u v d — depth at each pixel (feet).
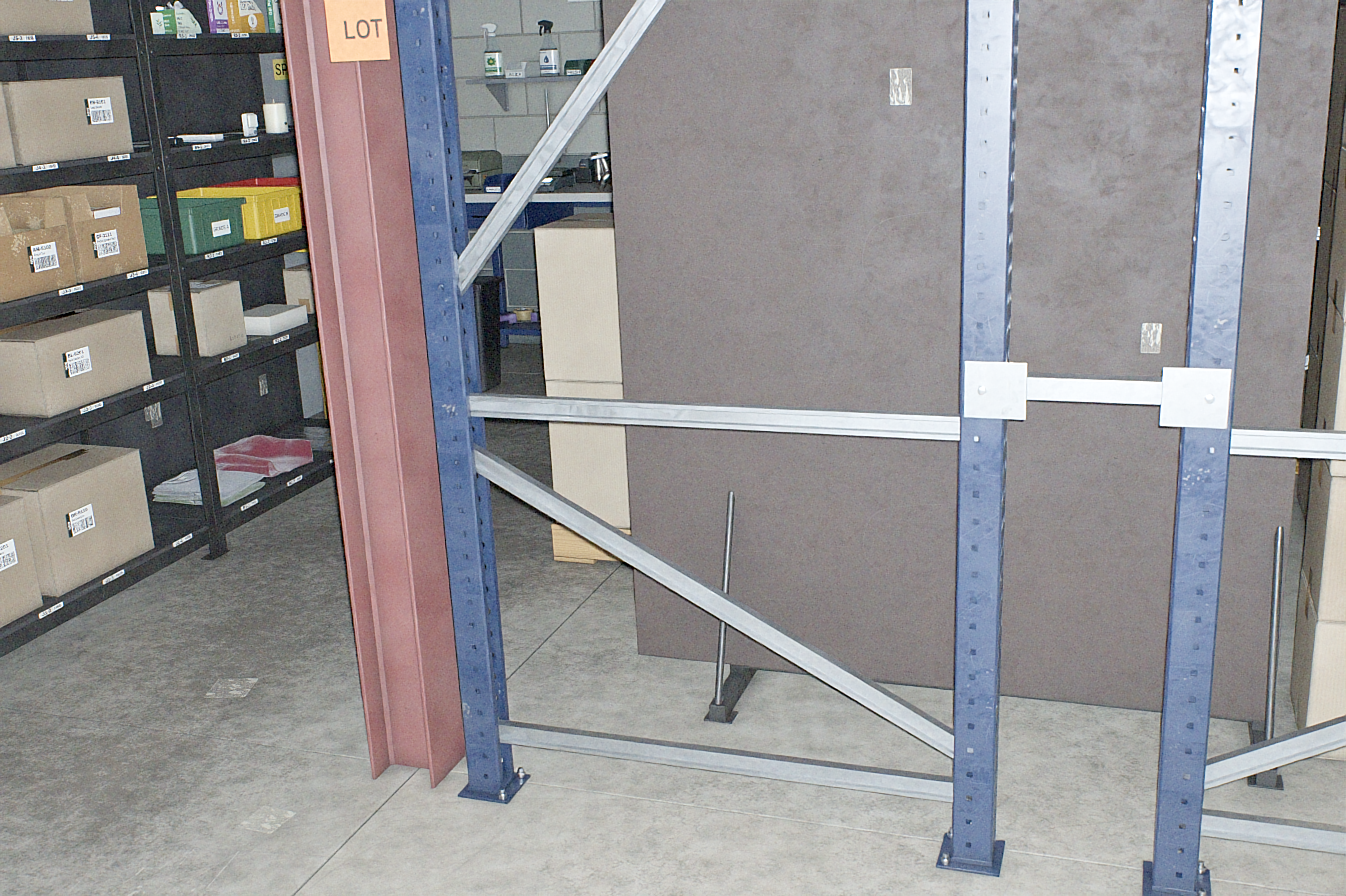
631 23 7.931
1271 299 9.013
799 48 9.535
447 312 8.742
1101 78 8.964
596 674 11.560
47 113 12.218
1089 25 8.896
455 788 9.862
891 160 9.551
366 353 9.293
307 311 16.970
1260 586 9.566
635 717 10.788
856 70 9.453
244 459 16.109
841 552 10.515
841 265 9.877
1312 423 14.122
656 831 9.209
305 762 10.322
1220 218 7.113
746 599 10.894
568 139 8.241
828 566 10.584
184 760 10.432
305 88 8.745
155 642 12.602
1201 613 7.732
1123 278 9.276
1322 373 9.882
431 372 8.906
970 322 7.686
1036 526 9.962
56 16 12.286
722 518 10.759
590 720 10.773
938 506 10.159
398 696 10.043
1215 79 6.935
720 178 9.983
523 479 9.011
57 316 13.374
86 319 13.147
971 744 8.421
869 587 10.523
